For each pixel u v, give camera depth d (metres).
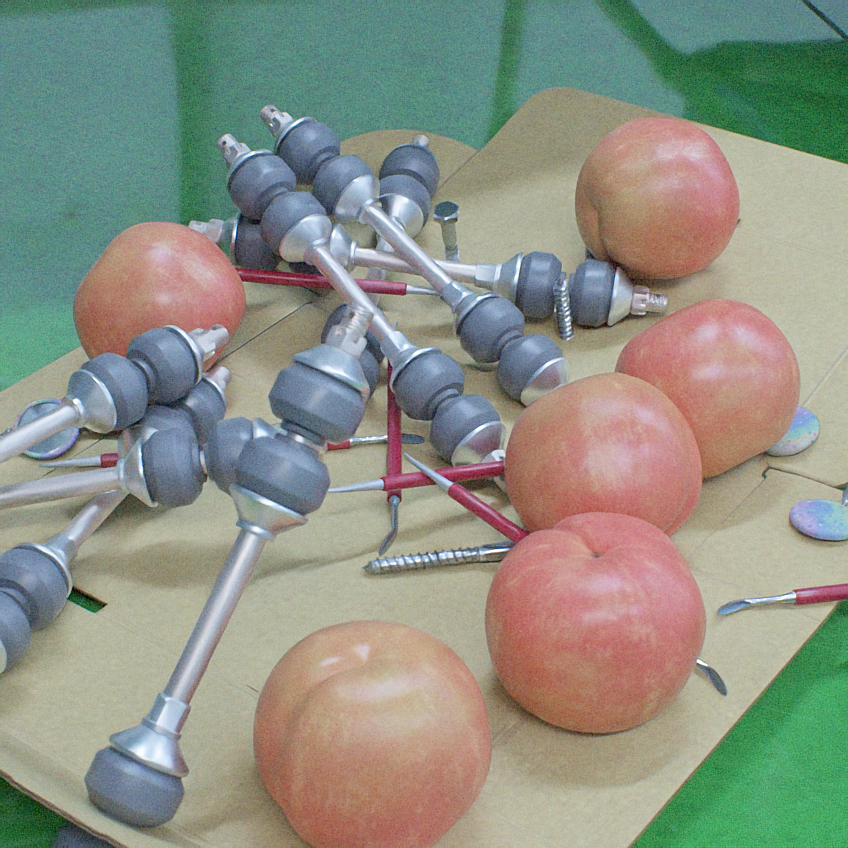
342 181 0.928
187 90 1.235
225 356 0.933
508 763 0.687
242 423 0.762
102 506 0.774
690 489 0.762
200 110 1.209
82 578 0.780
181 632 0.750
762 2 1.443
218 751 0.691
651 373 0.797
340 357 0.632
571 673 0.661
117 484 0.770
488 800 0.671
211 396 0.838
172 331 0.818
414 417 0.851
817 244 0.957
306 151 0.939
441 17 1.374
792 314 0.921
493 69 1.297
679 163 0.895
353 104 1.232
